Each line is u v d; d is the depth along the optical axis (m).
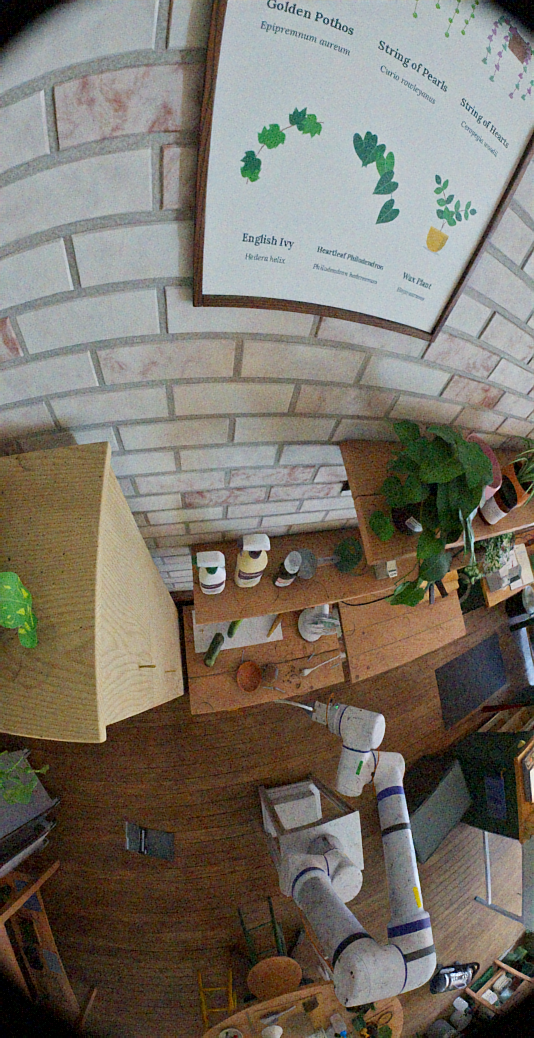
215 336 0.364
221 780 1.692
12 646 0.261
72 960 0.726
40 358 0.301
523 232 0.242
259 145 0.185
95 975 0.726
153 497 0.634
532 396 0.553
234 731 1.845
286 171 0.209
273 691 1.272
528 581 1.756
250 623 1.370
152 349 0.351
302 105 0.157
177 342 0.354
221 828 1.552
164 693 0.739
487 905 1.224
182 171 0.194
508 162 0.169
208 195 0.216
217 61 0.115
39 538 0.320
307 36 0.105
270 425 0.527
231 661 1.287
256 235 0.259
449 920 1.312
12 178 0.128
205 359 0.387
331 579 0.933
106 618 0.370
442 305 0.350
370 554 0.514
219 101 0.146
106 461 0.386
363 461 0.587
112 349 0.331
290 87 0.143
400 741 2.006
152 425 0.462
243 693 1.243
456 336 0.408
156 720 1.756
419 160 0.194
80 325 0.289
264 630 1.371
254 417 0.506
